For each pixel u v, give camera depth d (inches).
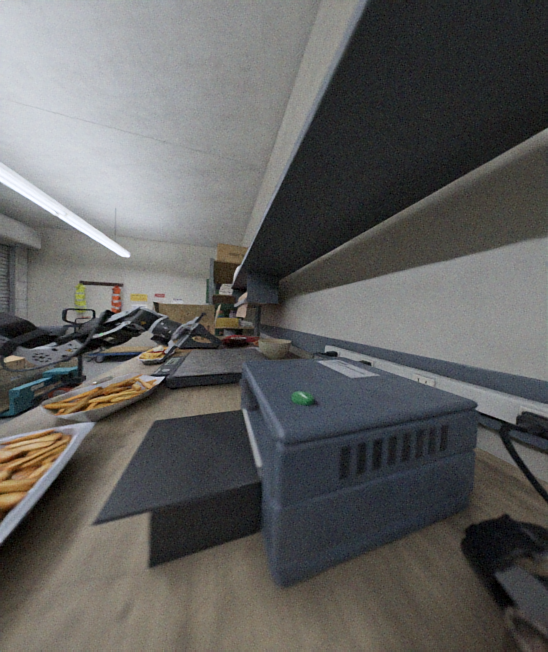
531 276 9.57
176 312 33.99
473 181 11.91
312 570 5.04
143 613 4.49
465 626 4.41
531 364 9.48
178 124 54.19
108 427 11.72
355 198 14.07
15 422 12.02
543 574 5.35
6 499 6.03
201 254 151.06
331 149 10.02
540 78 6.90
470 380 10.62
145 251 139.57
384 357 16.13
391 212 15.81
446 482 6.55
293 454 4.74
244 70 41.92
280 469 4.69
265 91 45.75
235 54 39.38
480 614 4.59
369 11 5.48
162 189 82.71
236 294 63.78
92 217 108.62
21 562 5.35
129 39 37.57
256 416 7.33
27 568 5.23
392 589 4.98
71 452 8.09
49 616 4.41
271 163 62.39
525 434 8.68
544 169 9.29
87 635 4.17
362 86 7.26
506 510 7.14
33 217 110.20
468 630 4.35
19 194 88.64
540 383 8.33
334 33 28.06
